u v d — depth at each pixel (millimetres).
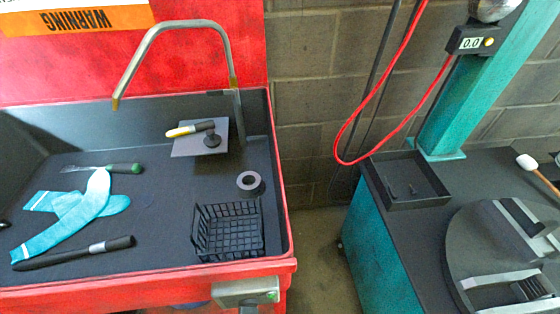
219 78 713
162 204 694
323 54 776
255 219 656
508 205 713
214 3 578
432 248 698
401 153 901
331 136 1049
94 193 712
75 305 453
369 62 813
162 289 440
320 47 758
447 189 770
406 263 671
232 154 824
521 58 651
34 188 744
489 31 570
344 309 1122
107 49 624
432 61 835
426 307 599
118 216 671
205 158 814
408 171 888
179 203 696
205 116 798
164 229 641
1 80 650
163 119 788
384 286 848
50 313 472
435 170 895
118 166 759
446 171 890
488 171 886
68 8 554
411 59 821
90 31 591
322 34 729
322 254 1299
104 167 776
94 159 823
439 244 706
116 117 763
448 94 794
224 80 719
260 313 987
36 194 718
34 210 685
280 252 593
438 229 737
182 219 660
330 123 995
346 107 942
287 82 835
